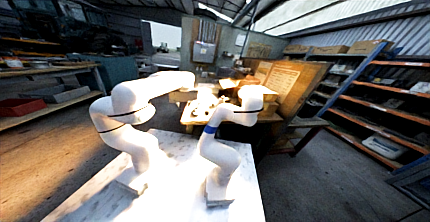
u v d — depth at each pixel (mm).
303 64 673
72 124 1198
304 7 3245
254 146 953
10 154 834
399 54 1535
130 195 360
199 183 423
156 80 301
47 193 664
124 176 365
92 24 4362
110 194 356
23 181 700
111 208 326
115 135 339
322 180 1004
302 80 665
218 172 352
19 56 3526
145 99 265
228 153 341
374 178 1106
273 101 766
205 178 440
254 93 401
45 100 1221
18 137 970
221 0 6043
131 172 379
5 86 1725
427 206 882
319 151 1363
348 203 854
